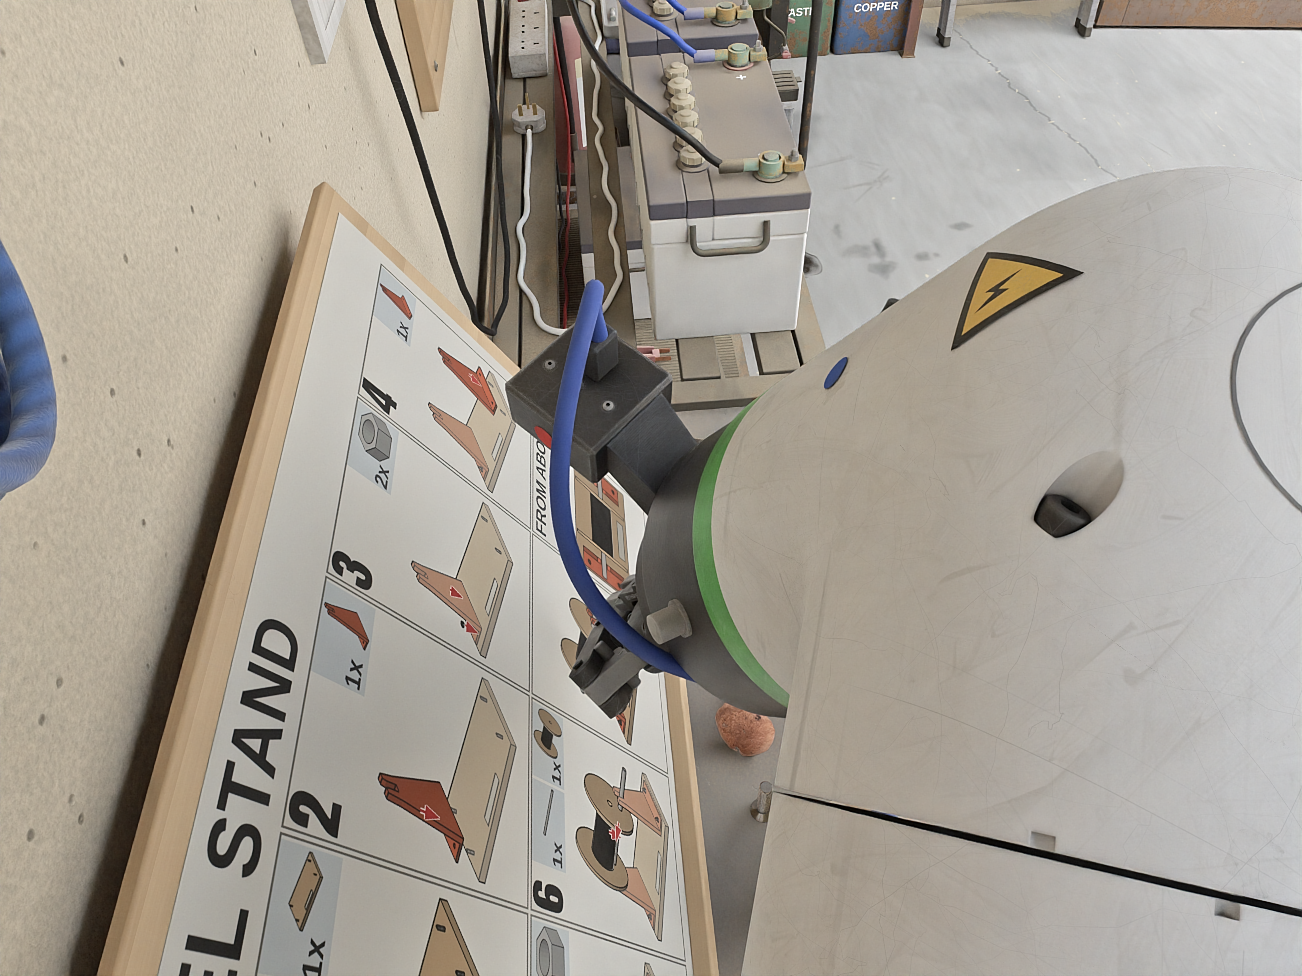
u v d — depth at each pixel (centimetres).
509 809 40.6
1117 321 14.0
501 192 107.2
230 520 33.9
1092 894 11.7
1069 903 11.8
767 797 52.4
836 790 14.4
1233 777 11.8
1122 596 12.7
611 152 139.1
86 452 29.2
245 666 31.5
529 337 112.9
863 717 14.4
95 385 30.0
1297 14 282.9
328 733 33.5
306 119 53.8
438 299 53.4
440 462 46.8
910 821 20.9
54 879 25.9
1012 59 281.1
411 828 35.2
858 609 15.3
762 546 20.9
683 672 29.7
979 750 12.9
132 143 33.6
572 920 41.3
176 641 33.8
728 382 107.4
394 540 41.2
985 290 15.6
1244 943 11.3
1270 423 13.1
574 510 57.6
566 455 27.2
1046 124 256.9
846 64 282.4
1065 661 12.7
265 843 29.5
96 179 31.0
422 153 72.8
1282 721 12.0
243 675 31.3
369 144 68.1
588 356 30.5
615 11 168.8
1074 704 12.5
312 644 34.5
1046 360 14.3
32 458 18.0
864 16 277.8
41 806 25.6
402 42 82.9
